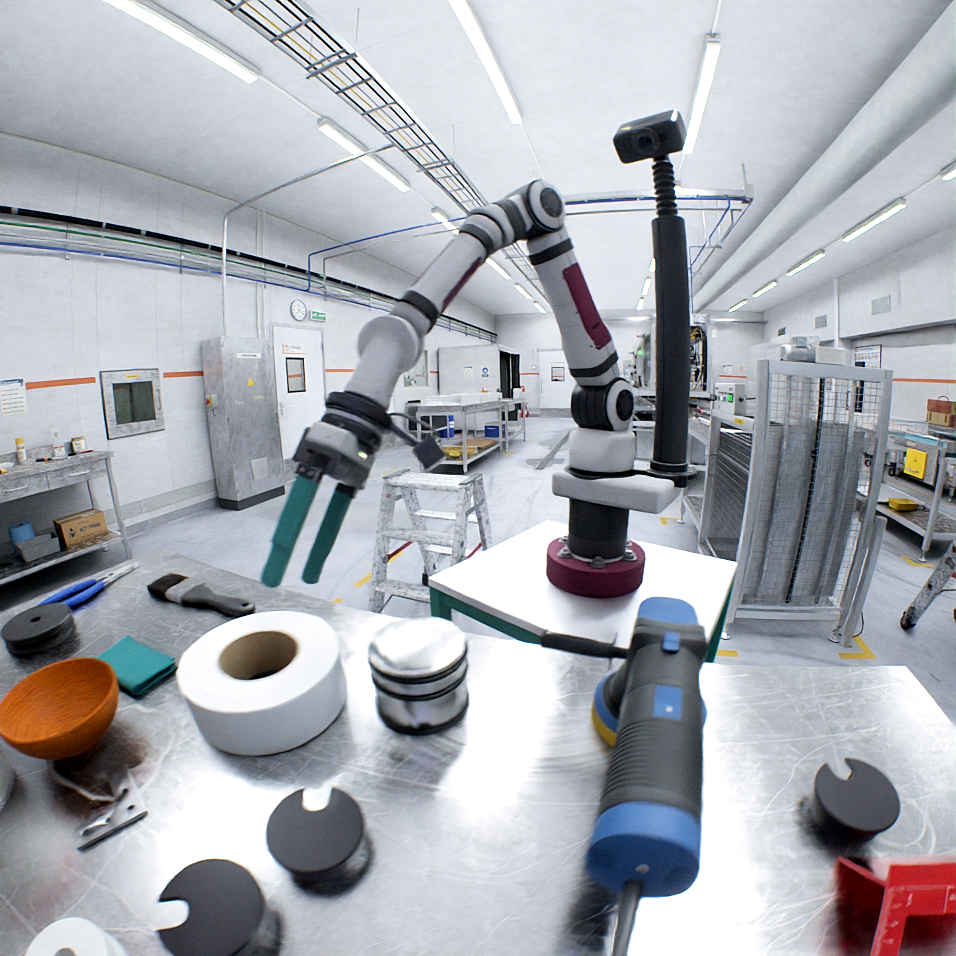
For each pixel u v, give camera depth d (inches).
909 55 36.20
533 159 136.33
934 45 28.41
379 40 70.07
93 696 10.52
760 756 9.13
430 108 102.22
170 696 12.32
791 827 6.57
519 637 21.64
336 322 228.40
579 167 140.72
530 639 21.08
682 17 56.18
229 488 152.36
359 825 7.68
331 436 13.04
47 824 5.80
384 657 11.96
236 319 160.52
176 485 139.06
